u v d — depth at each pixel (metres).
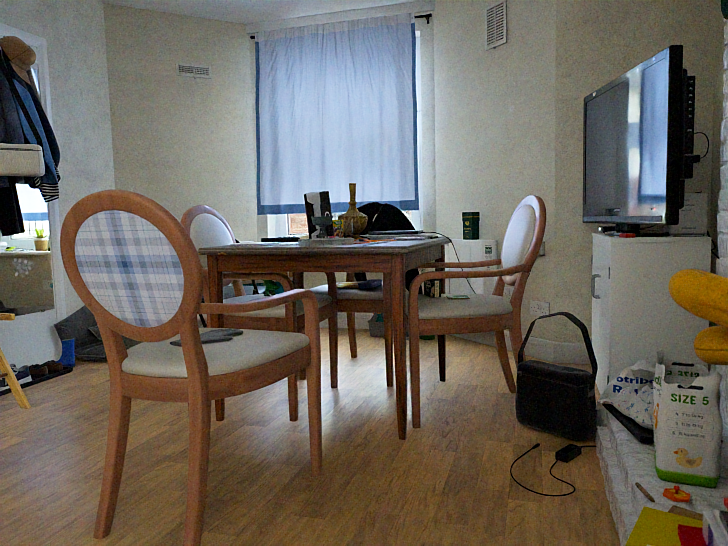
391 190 4.224
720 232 1.883
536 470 1.921
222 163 4.489
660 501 1.366
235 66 4.490
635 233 2.410
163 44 4.223
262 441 2.233
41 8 3.518
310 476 1.918
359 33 4.161
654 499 1.377
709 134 2.999
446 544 1.500
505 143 3.557
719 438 1.400
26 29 3.415
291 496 1.782
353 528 1.589
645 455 1.629
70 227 1.474
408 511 1.673
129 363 1.579
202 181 4.423
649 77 2.232
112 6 4.045
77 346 3.679
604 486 1.798
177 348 1.672
